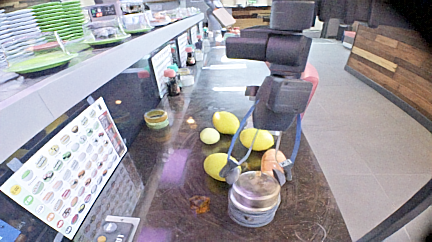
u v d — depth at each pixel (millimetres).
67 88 389
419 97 1786
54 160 376
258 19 4373
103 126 533
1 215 278
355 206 1143
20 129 295
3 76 441
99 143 517
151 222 441
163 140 699
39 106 328
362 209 1120
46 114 343
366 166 1404
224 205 465
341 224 398
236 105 880
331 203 444
